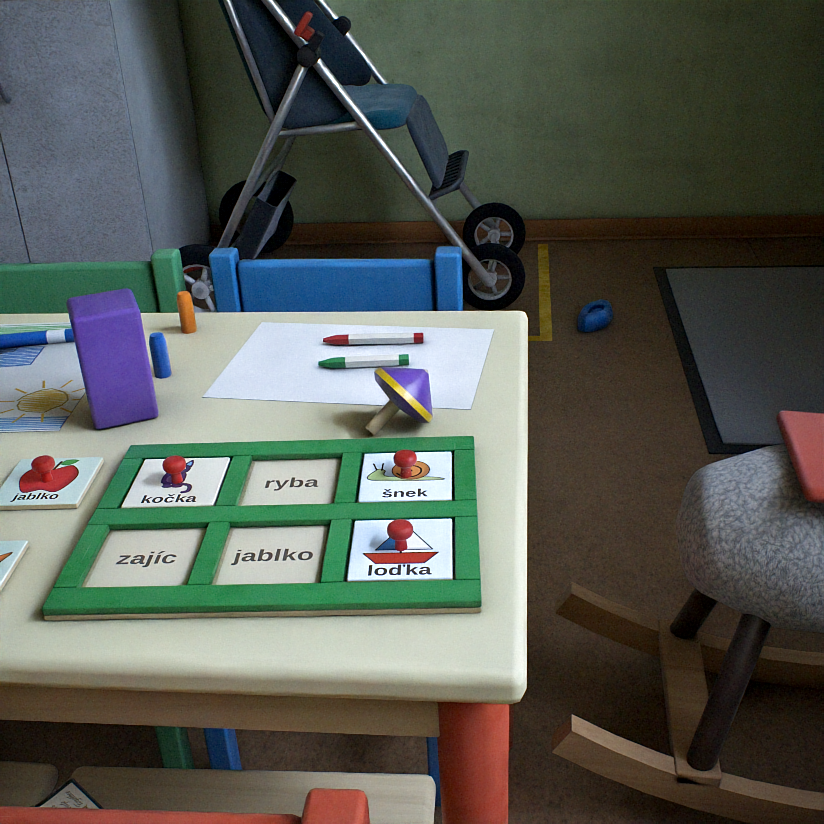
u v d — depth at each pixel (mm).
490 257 2154
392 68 2472
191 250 2108
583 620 1179
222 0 1968
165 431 752
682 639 1157
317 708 573
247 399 791
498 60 2439
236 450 704
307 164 2605
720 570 929
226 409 778
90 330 721
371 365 827
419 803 716
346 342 868
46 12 2053
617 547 1441
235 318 937
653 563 1404
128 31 2144
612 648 1258
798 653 1181
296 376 822
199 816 430
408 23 2420
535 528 1491
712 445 1668
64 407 794
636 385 1876
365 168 2594
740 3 2327
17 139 2184
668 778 993
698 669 1114
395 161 2049
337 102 2029
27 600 582
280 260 1041
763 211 2544
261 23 1973
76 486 680
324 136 2567
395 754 1125
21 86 2129
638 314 2164
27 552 624
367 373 821
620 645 1262
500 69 2448
